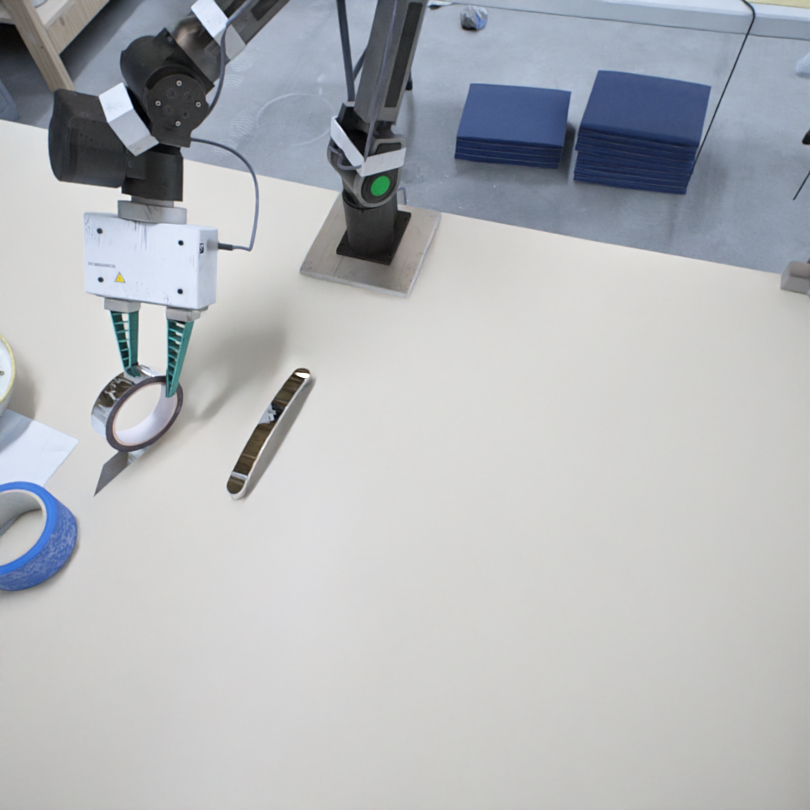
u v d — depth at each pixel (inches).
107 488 30.08
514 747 24.01
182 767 24.19
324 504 29.17
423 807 23.20
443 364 32.79
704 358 32.26
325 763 24.01
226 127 98.46
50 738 24.91
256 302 35.42
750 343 32.59
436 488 29.32
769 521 27.93
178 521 29.08
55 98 24.24
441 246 36.95
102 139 24.44
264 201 39.44
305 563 27.82
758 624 25.84
